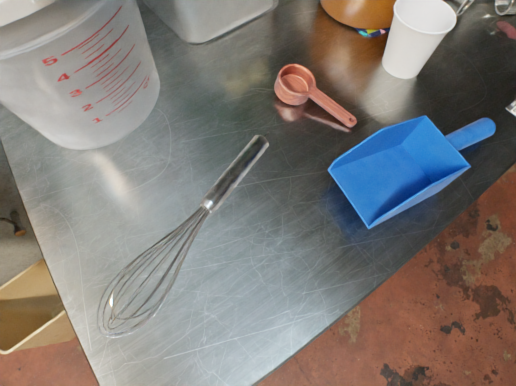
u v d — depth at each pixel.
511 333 1.079
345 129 0.414
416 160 0.385
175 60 0.479
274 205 0.372
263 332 0.313
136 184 0.390
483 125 0.377
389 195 0.347
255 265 0.343
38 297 1.064
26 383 1.060
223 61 0.474
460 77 0.449
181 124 0.426
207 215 0.351
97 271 0.344
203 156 0.403
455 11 0.495
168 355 0.306
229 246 0.353
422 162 0.378
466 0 0.474
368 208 0.331
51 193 0.388
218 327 0.317
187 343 0.311
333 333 1.113
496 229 1.251
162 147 0.411
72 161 0.408
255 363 0.301
